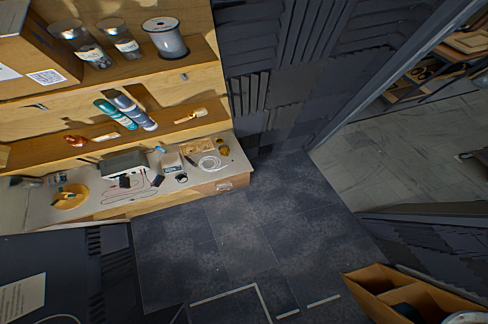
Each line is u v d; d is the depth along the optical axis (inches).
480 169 69.84
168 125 27.97
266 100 35.66
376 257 56.82
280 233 61.34
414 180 68.72
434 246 37.89
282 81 30.33
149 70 16.54
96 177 39.25
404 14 24.29
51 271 35.64
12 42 11.65
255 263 57.32
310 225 62.20
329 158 74.76
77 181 38.95
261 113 39.28
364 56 30.30
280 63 26.46
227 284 54.92
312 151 76.72
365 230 60.65
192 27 18.83
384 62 31.11
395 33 27.95
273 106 37.69
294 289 53.67
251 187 69.77
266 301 52.55
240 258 58.17
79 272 40.55
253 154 67.27
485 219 27.96
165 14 17.03
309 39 24.29
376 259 56.56
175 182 37.93
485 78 88.36
